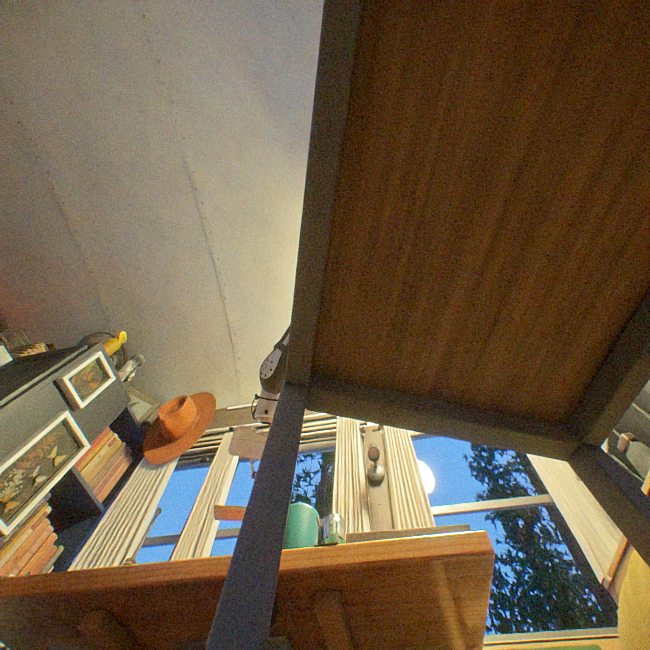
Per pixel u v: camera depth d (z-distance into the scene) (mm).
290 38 1123
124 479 1266
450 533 400
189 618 453
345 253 247
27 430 925
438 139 212
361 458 1099
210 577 410
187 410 1351
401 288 258
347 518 935
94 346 1189
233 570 141
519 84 198
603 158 215
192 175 1331
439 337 277
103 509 1145
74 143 1288
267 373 742
